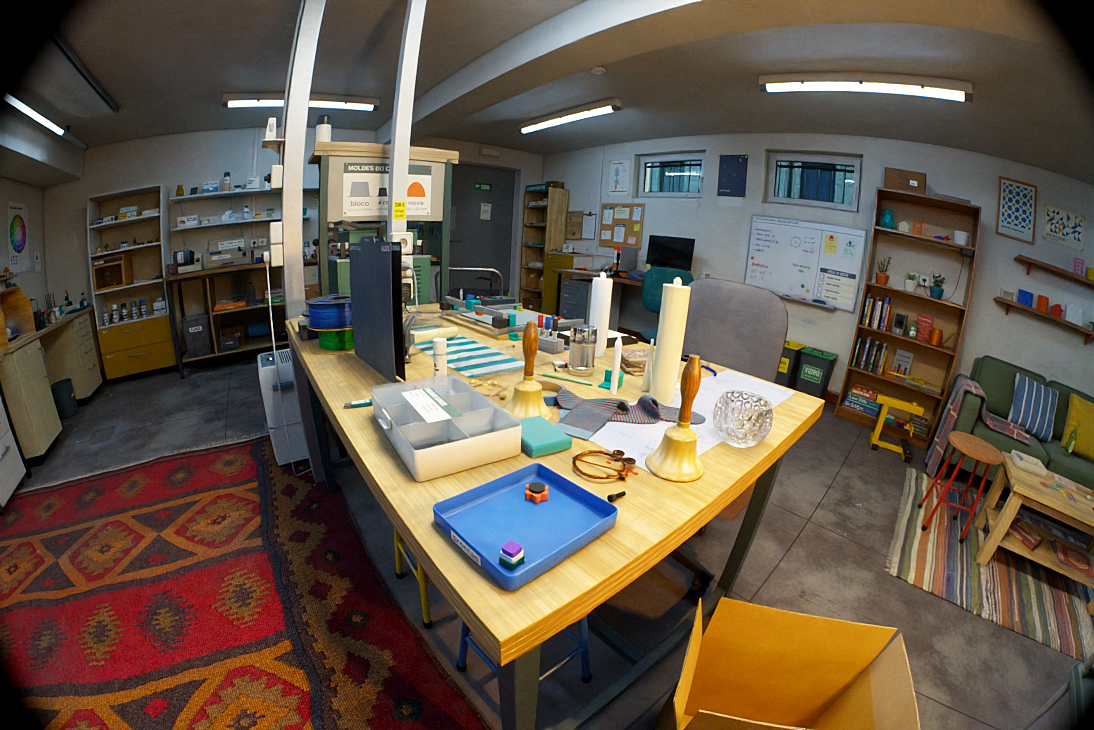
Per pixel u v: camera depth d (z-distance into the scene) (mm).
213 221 2825
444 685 836
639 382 870
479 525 400
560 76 1936
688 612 1116
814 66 1523
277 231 1198
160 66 1128
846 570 1230
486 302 1551
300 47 964
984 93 953
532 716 482
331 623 949
